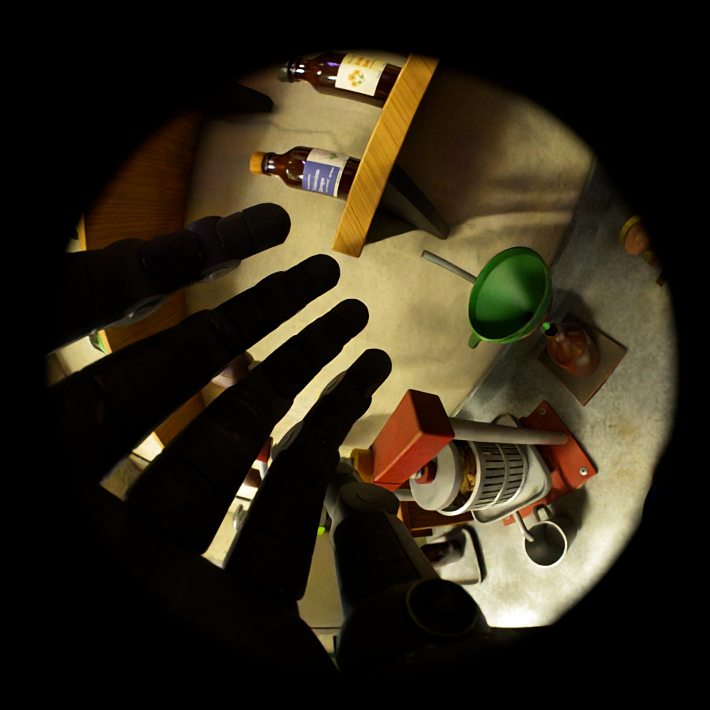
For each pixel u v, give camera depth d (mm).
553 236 249
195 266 52
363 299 348
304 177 141
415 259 305
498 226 258
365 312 125
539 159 161
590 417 225
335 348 121
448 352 421
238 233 58
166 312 266
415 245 291
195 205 212
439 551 378
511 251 181
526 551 195
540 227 244
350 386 118
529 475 232
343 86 74
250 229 59
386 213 245
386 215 261
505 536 302
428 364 439
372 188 100
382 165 90
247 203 231
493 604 213
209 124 124
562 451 258
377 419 547
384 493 85
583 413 242
